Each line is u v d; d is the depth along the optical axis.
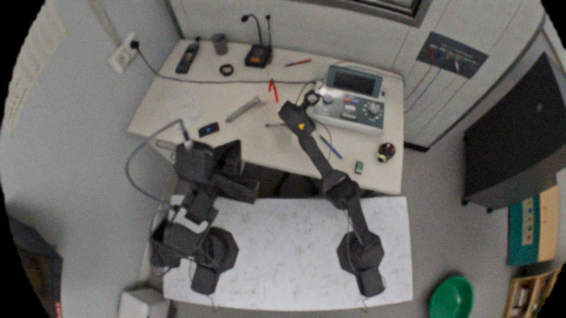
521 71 1.832
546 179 0.868
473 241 1.453
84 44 0.626
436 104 1.215
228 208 1.020
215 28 1.096
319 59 1.108
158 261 0.519
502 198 1.278
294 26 1.004
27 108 0.427
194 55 1.112
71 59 0.587
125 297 1.010
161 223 0.355
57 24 0.443
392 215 1.010
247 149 0.923
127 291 1.131
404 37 0.897
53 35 0.447
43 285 0.332
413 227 1.514
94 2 0.570
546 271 0.984
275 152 0.919
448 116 1.271
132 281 1.189
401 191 1.615
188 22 1.077
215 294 0.876
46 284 0.351
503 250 1.401
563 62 0.943
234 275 0.911
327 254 0.949
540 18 0.436
